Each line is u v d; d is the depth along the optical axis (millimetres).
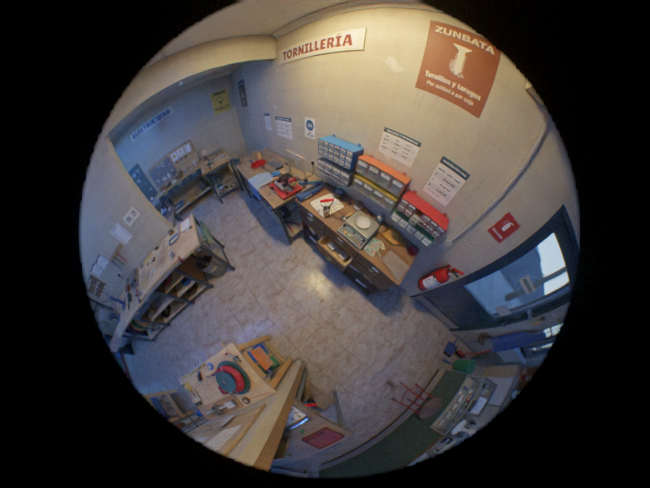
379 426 552
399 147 778
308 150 1470
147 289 630
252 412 258
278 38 435
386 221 1307
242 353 661
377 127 786
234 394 409
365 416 711
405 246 1179
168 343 812
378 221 1248
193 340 1046
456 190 647
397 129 701
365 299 1720
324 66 608
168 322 1033
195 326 1185
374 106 683
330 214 1330
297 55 583
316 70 668
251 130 2183
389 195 1000
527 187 225
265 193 1457
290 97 1052
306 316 1559
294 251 2059
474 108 272
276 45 525
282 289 1729
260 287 1709
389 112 651
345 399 912
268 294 1669
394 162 883
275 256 1989
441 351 1196
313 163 1532
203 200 2593
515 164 245
